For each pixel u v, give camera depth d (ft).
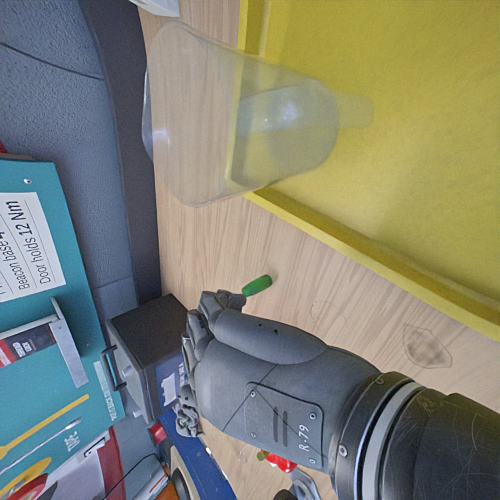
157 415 2.248
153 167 1.918
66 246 1.757
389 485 0.288
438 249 0.759
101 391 2.751
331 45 0.796
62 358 2.205
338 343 1.192
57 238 1.693
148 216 2.099
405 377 0.374
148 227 2.151
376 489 0.299
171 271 2.303
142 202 2.002
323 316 1.206
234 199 1.393
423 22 0.665
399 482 0.283
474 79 0.630
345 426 0.332
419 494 0.267
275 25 0.902
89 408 2.766
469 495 0.258
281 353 0.434
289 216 1.013
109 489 4.225
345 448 0.321
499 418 0.308
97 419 2.954
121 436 3.678
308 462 0.408
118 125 1.621
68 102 1.484
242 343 0.468
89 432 2.983
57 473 3.165
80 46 1.438
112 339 2.099
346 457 0.319
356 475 0.310
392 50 0.703
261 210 1.275
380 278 0.952
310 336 0.448
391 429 0.310
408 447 0.290
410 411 0.312
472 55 0.628
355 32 0.748
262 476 2.299
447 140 0.672
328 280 1.121
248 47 0.928
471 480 0.261
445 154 0.682
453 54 0.642
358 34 0.745
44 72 1.405
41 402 2.323
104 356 2.002
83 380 2.142
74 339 2.184
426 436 0.283
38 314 1.874
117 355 2.189
